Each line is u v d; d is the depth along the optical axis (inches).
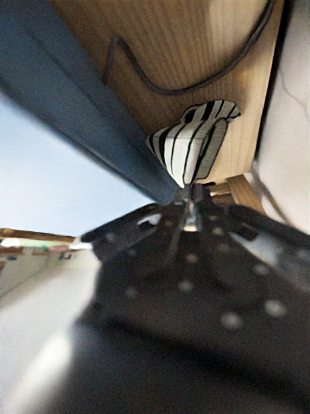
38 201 6.04
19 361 54.37
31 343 60.50
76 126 3.42
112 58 4.76
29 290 104.50
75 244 56.65
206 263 2.10
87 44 5.17
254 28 4.88
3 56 2.39
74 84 3.91
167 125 8.42
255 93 6.84
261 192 14.91
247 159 11.52
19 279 120.11
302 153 7.09
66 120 3.19
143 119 8.02
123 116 6.27
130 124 6.72
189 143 4.56
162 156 5.86
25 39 2.90
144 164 6.67
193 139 4.42
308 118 6.02
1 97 2.21
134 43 5.17
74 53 4.37
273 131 8.86
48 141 2.97
